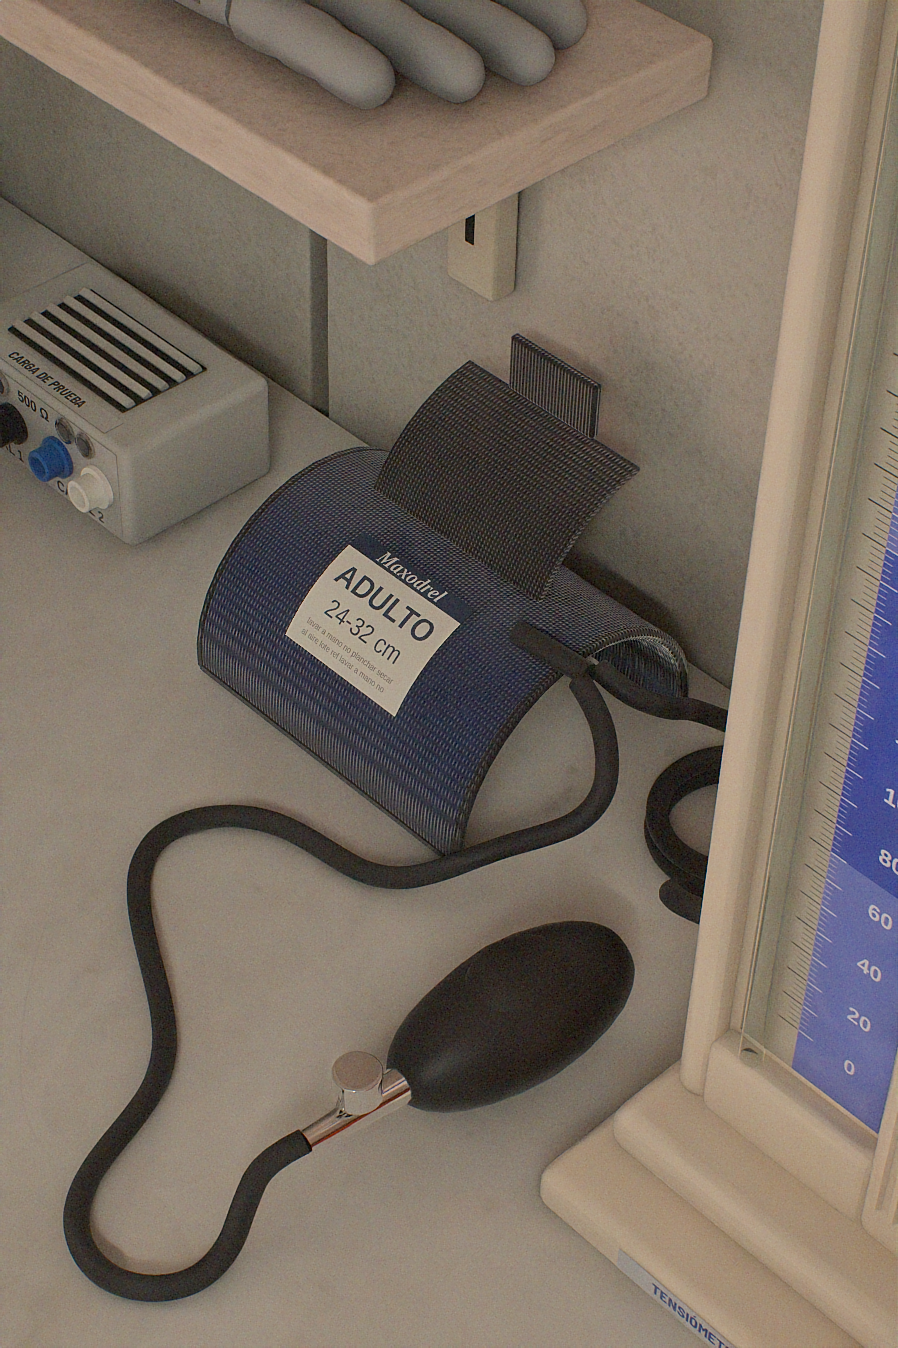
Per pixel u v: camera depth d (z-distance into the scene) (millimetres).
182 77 729
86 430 939
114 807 865
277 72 732
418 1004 763
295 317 1013
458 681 834
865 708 617
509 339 917
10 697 903
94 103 1050
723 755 656
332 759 871
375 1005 804
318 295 1003
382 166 697
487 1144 766
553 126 719
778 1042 712
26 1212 744
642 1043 795
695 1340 718
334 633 860
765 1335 701
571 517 842
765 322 814
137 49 740
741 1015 720
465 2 725
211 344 977
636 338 865
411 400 981
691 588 906
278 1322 719
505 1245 739
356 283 971
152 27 750
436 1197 751
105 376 958
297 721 878
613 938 782
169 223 1050
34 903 832
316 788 873
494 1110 775
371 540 870
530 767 883
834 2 509
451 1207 749
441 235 918
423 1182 755
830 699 625
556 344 899
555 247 874
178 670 915
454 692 833
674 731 898
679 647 873
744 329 823
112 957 816
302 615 868
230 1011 801
